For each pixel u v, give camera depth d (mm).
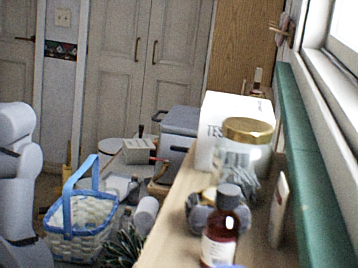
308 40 1036
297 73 906
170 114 1435
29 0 3221
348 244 333
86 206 1222
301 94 783
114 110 3258
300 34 1050
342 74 739
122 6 3088
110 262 922
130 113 3250
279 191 447
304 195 403
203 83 3159
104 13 3106
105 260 953
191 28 3093
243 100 662
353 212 339
